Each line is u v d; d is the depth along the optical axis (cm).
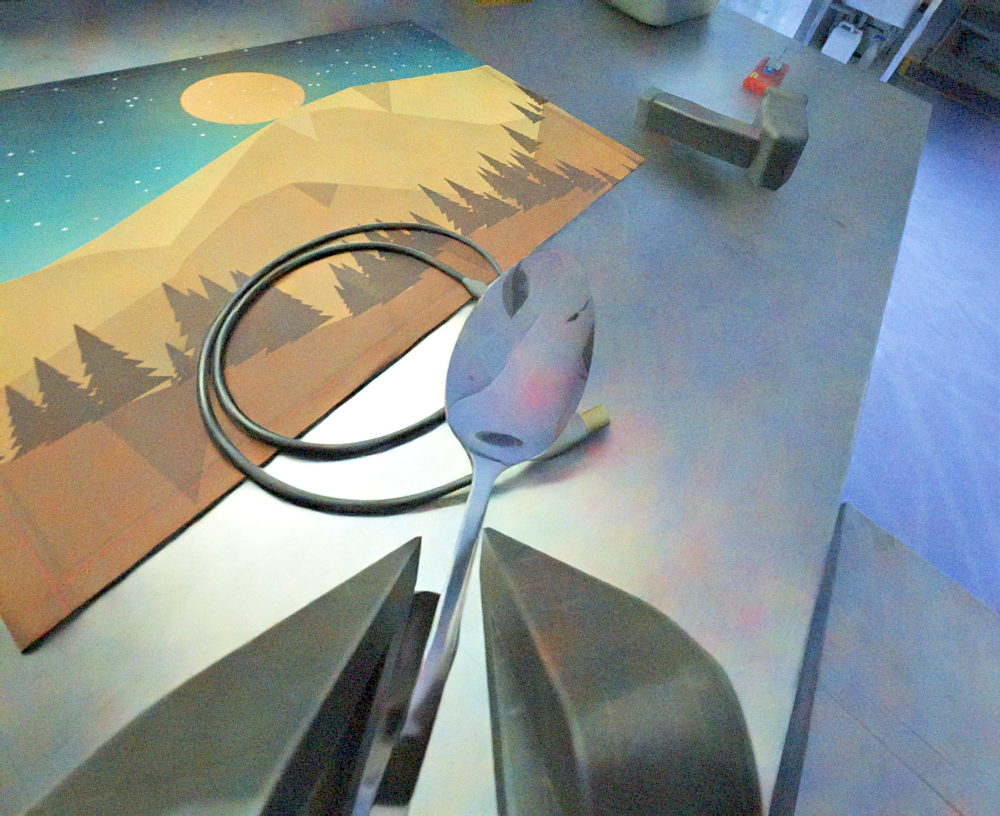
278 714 5.0
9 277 20.0
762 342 28.5
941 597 34.1
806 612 18.6
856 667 29.7
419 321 23.4
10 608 13.4
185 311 20.8
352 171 30.0
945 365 155.3
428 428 20.0
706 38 71.0
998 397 150.6
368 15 47.5
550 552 17.9
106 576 14.3
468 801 13.1
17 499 15.1
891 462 122.7
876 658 30.3
